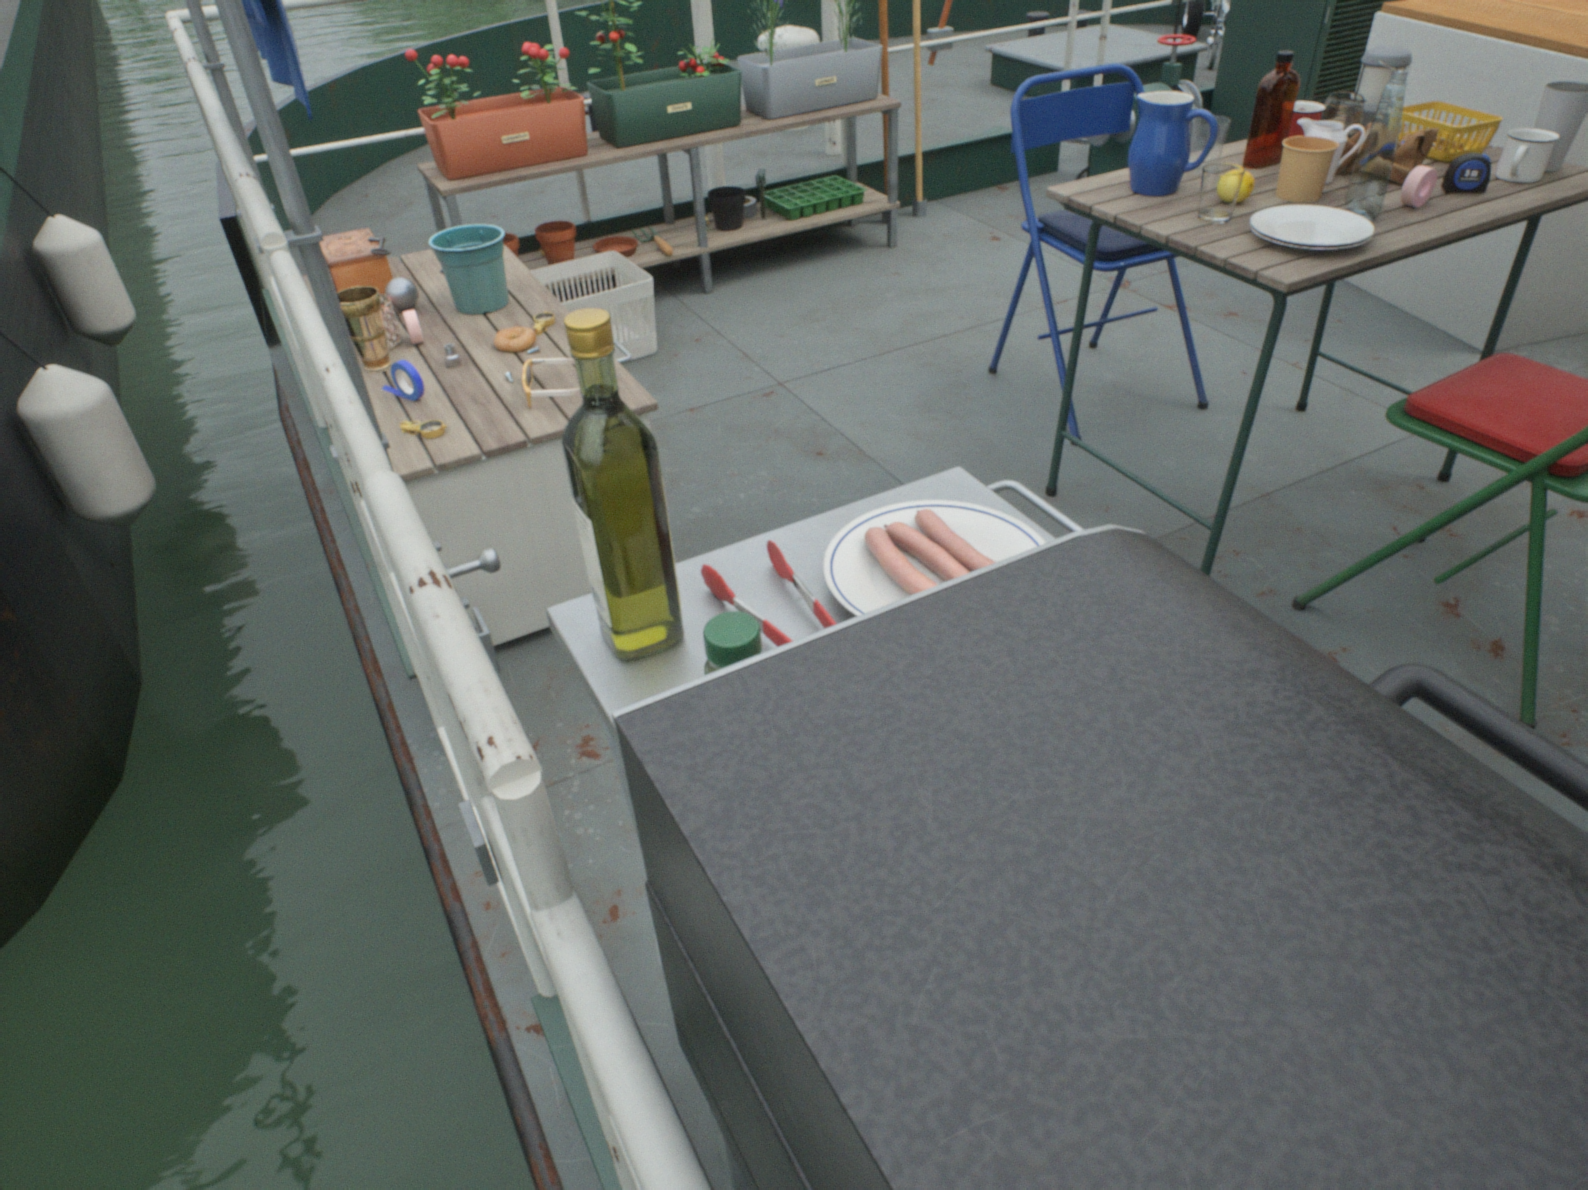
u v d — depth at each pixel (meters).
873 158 4.096
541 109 3.133
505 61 5.641
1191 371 3.047
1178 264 3.675
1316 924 0.444
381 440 1.677
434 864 2.051
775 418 2.940
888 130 3.687
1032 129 2.696
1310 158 1.976
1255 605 2.213
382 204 4.614
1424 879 0.459
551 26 3.304
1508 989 0.417
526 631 2.193
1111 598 0.620
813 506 2.584
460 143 3.085
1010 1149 0.378
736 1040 0.553
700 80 3.319
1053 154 4.486
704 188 4.587
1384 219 1.940
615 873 1.748
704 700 0.567
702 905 0.512
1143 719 0.542
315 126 4.595
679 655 0.869
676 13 6.236
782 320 3.456
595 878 1.742
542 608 2.182
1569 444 1.648
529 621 2.183
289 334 2.423
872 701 0.561
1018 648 0.589
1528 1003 0.412
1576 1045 0.399
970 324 3.367
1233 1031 0.409
